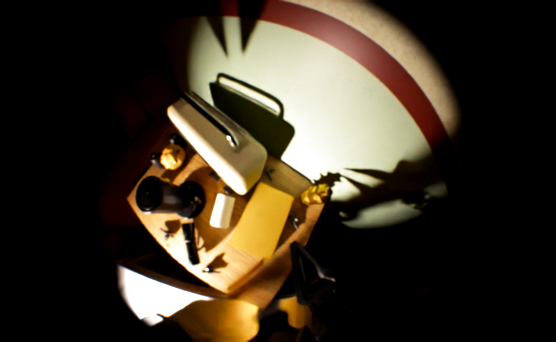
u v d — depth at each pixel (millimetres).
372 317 295
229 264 213
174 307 138
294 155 294
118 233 173
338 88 114
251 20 75
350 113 132
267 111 217
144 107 216
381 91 84
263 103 203
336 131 170
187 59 165
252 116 253
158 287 148
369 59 66
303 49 93
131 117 185
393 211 219
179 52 149
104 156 237
